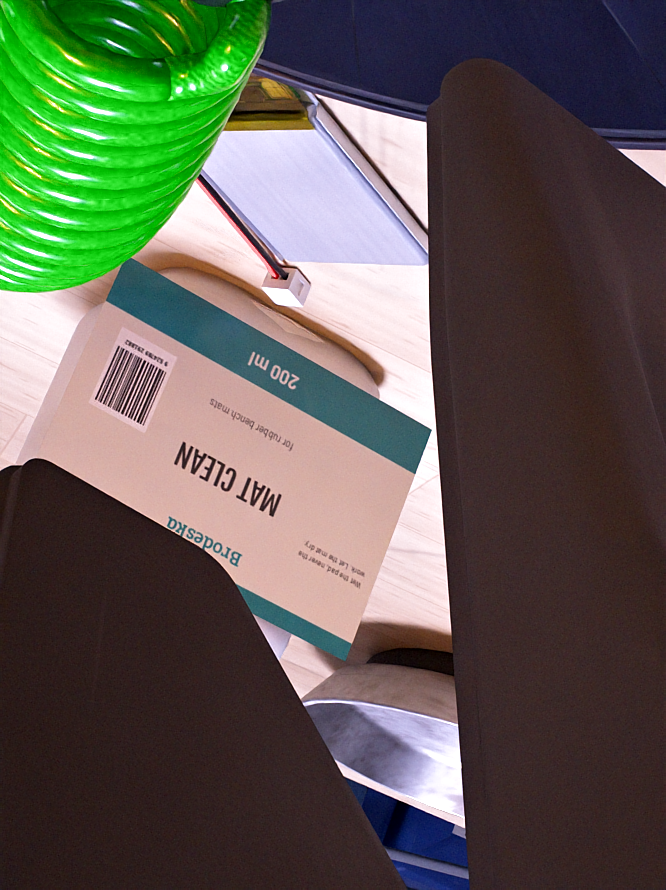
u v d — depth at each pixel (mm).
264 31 134
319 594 386
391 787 627
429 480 452
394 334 390
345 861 92
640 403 61
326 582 388
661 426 64
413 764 627
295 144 329
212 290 389
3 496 91
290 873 89
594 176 74
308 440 391
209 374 384
